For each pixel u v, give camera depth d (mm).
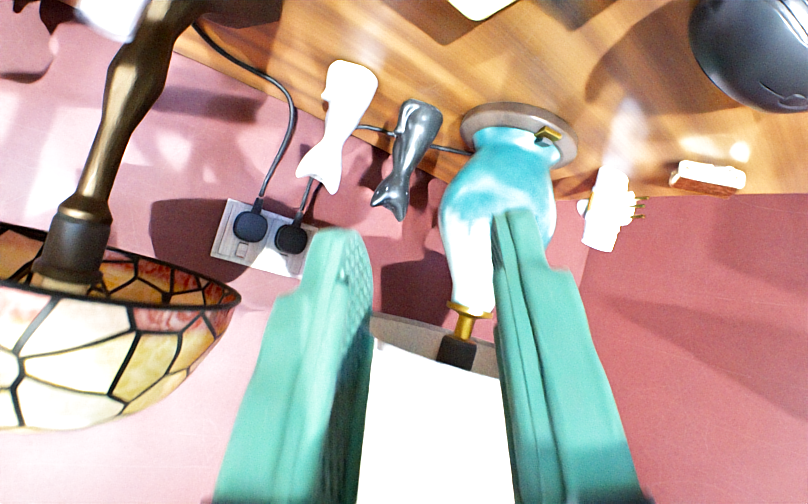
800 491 421
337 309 78
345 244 93
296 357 70
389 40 253
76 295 125
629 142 293
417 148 334
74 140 322
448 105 325
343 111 298
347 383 84
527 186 286
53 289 120
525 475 51
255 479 54
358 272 99
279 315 78
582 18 184
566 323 66
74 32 306
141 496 389
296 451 58
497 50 233
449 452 222
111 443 368
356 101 297
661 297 668
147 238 372
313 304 78
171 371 180
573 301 69
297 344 71
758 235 556
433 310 601
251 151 422
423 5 209
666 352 633
